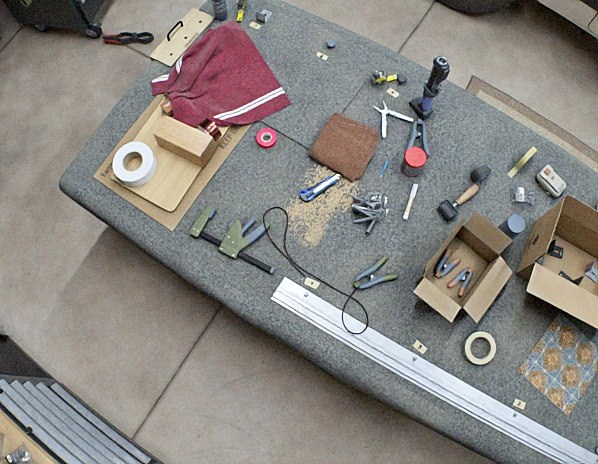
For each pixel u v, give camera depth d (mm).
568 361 1657
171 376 2419
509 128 1917
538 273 1567
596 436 1575
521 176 1859
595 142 2795
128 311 2508
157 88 1951
